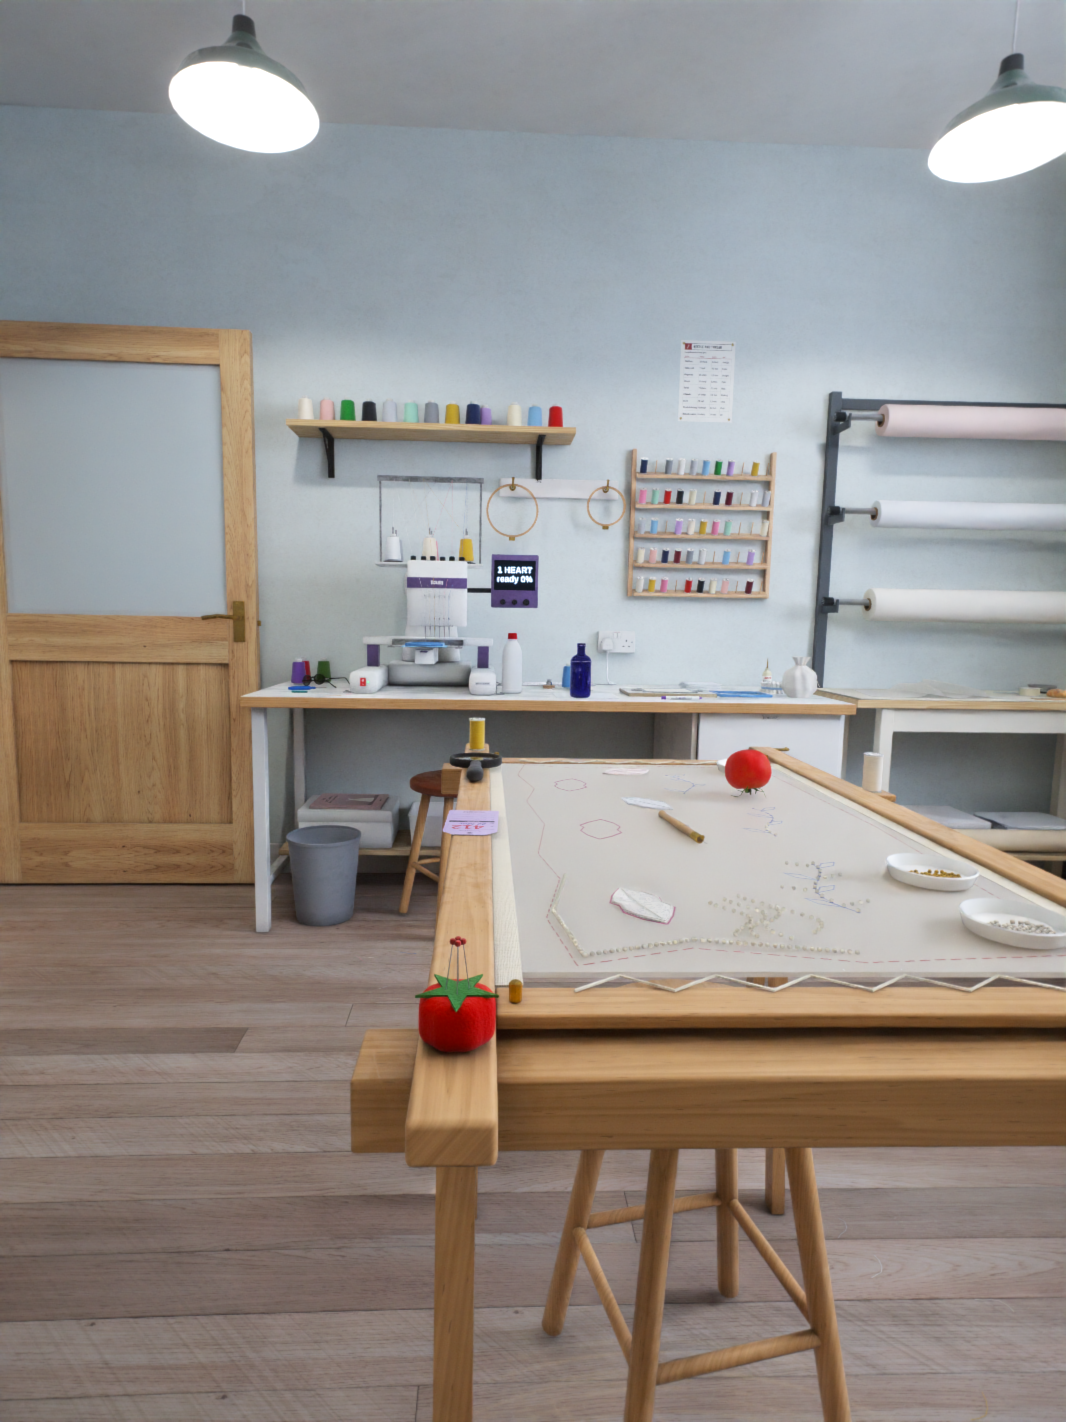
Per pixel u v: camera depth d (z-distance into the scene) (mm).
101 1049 1922
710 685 2998
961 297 3106
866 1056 488
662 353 3080
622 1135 463
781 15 2384
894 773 3324
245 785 3042
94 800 3037
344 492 3089
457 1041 430
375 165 2954
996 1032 520
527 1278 1278
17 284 2949
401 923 2734
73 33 2517
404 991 2239
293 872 2698
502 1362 1135
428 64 2615
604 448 3113
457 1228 455
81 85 2761
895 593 3049
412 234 2988
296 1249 1330
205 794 3054
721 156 3005
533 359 3061
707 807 1054
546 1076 460
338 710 3189
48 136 2895
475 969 542
